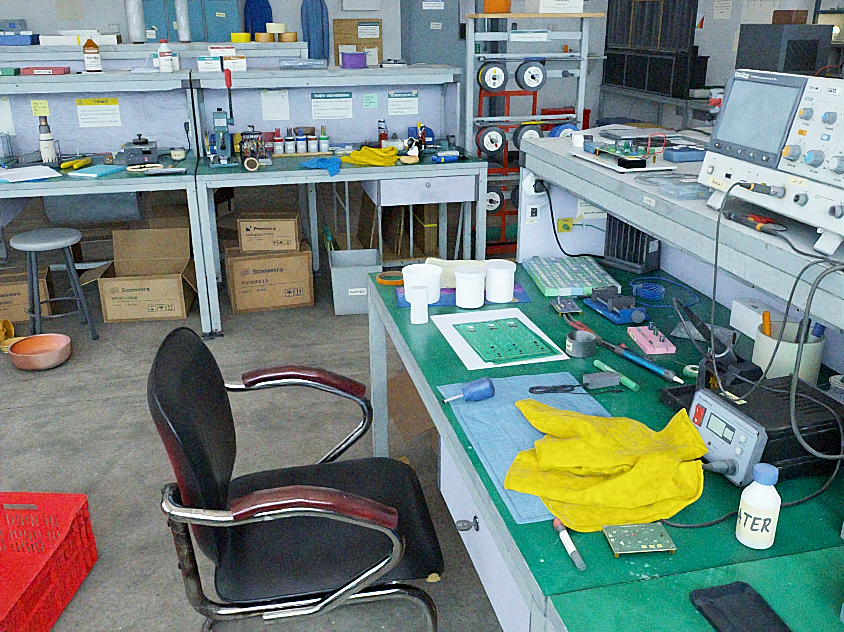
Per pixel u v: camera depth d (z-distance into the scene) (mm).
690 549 1003
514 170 4865
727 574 943
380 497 1745
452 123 4231
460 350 1598
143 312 3941
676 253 2022
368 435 2876
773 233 1140
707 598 888
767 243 1116
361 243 5031
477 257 3912
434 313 1797
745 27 5739
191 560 1440
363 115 4280
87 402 3130
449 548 2266
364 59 4028
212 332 3814
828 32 5432
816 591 915
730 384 1306
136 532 2342
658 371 1473
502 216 4965
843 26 8492
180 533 1413
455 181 3754
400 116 4327
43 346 3563
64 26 6809
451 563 2204
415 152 3802
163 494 1376
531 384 1446
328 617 2009
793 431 1105
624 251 2094
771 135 1174
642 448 1177
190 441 1371
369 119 4295
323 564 1539
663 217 1388
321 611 1493
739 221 1210
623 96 8196
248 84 3846
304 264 4067
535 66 4042
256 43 4110
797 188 1103
